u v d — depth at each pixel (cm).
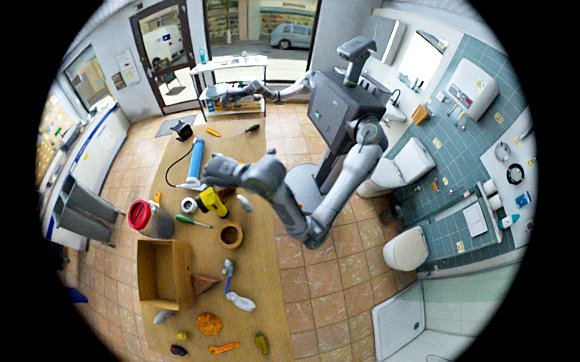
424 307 79.7
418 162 112.9
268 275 48.3
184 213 57.3
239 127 91.0
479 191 48.6
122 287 67.4
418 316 75.8
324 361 62.4
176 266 36.0
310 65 211.4
